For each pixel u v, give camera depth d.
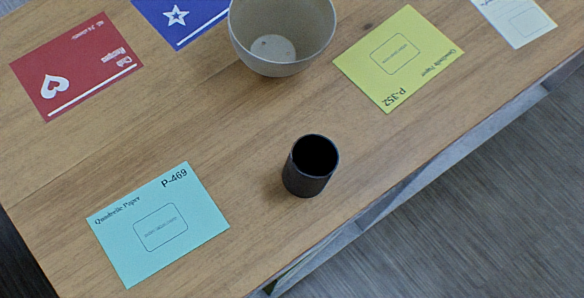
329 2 1.035
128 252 1.005
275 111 1.093
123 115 1.102
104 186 1.053
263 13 1.122
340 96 1.099
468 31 1.138
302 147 1.012
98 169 1.065
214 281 0.985
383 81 1.103
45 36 1.171
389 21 1.149
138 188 1.046
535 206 1.933
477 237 1.904
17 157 1.079
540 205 1.934
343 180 1.040
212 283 0.984
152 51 1.149
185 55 1.143
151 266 0.995
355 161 1.051
